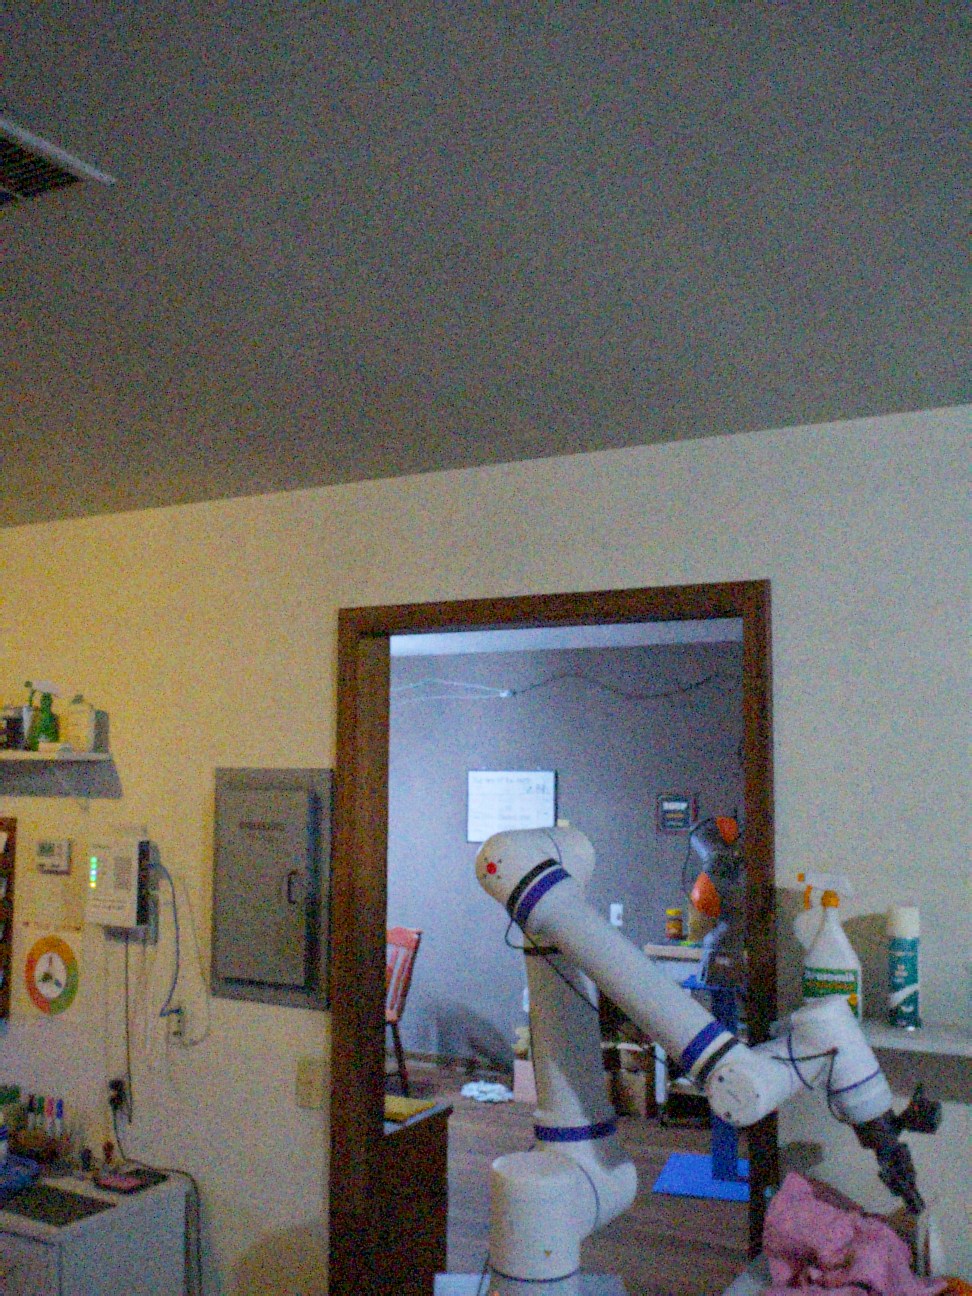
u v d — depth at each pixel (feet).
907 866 7.632
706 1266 14.499
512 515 9.202
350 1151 9.377
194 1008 10.270
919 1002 7.290
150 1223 9.657
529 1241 7.016
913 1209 6.752
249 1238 9.802
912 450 7.832
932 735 7.627
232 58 3.961
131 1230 9.483
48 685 10.943
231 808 10.083
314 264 5.606
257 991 9.920
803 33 3.803
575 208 5.026
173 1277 9.843
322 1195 9.502
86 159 4.629
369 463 9.300
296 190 4.880
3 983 11.339
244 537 10.439
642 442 8.649
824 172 4.699
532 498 9.132
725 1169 17.438
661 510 8.628
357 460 9.210
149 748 10.758
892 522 7.854
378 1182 9.681
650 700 22.669
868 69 3.996
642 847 22.500
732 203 4.968
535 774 23.642
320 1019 9.649
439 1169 10.920
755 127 4.372
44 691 10.916
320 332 6.489
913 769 7.664
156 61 3.978
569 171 4.712
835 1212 7.059
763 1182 7.837
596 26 3.778
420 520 9.594
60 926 11.090
